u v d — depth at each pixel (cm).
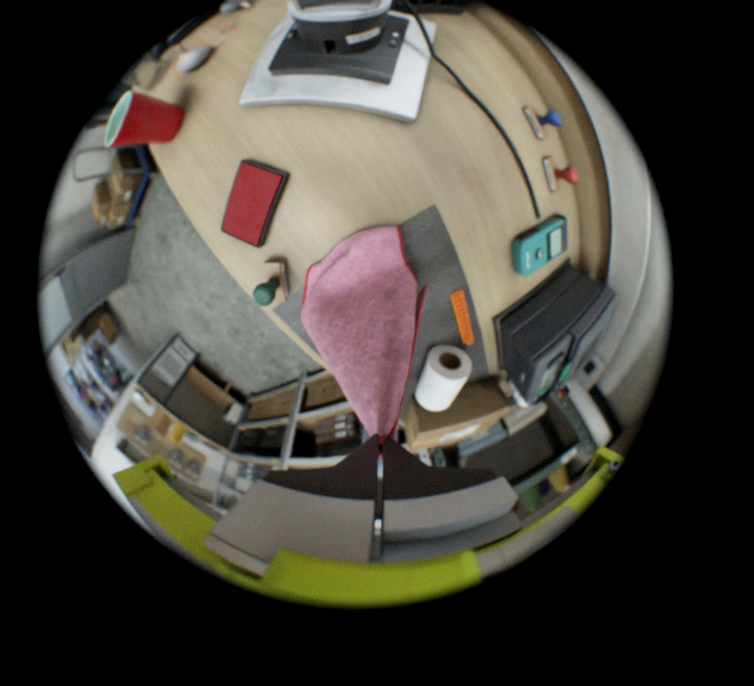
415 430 31.9
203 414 152.8
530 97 9.3
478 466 61.4
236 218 19.4
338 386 134.9
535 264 20.5
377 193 19.8
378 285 20.7
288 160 17.7
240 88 11.7
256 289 19.1
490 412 28.8
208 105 11.9
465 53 8.0
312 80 11.6
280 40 7.1
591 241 16.4
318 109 14.7
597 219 12.7
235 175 17.0
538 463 37.3
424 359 32.3
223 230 20.2
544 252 19.5
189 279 121.0
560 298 20.3
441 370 25.5
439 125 15.3
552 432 43.7
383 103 13.3
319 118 15.3
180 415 124.6
